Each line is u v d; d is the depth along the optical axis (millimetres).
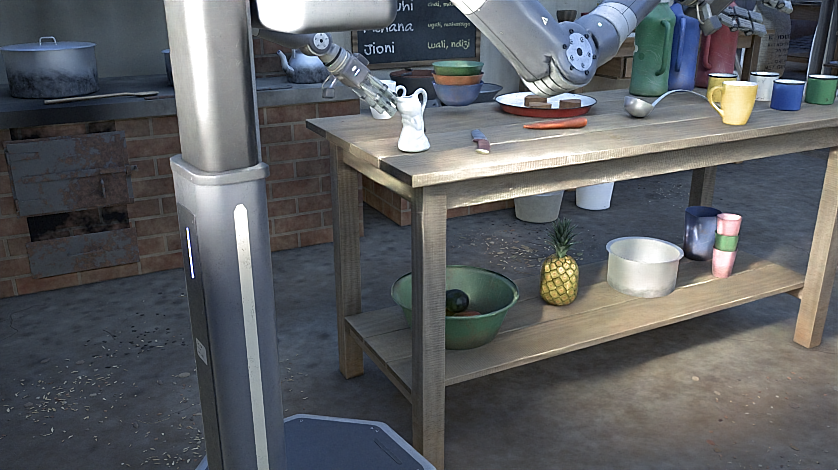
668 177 4435
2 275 2826
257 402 1208
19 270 2848
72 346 2487
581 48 1046
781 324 2614
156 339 2531
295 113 3154
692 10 1276
